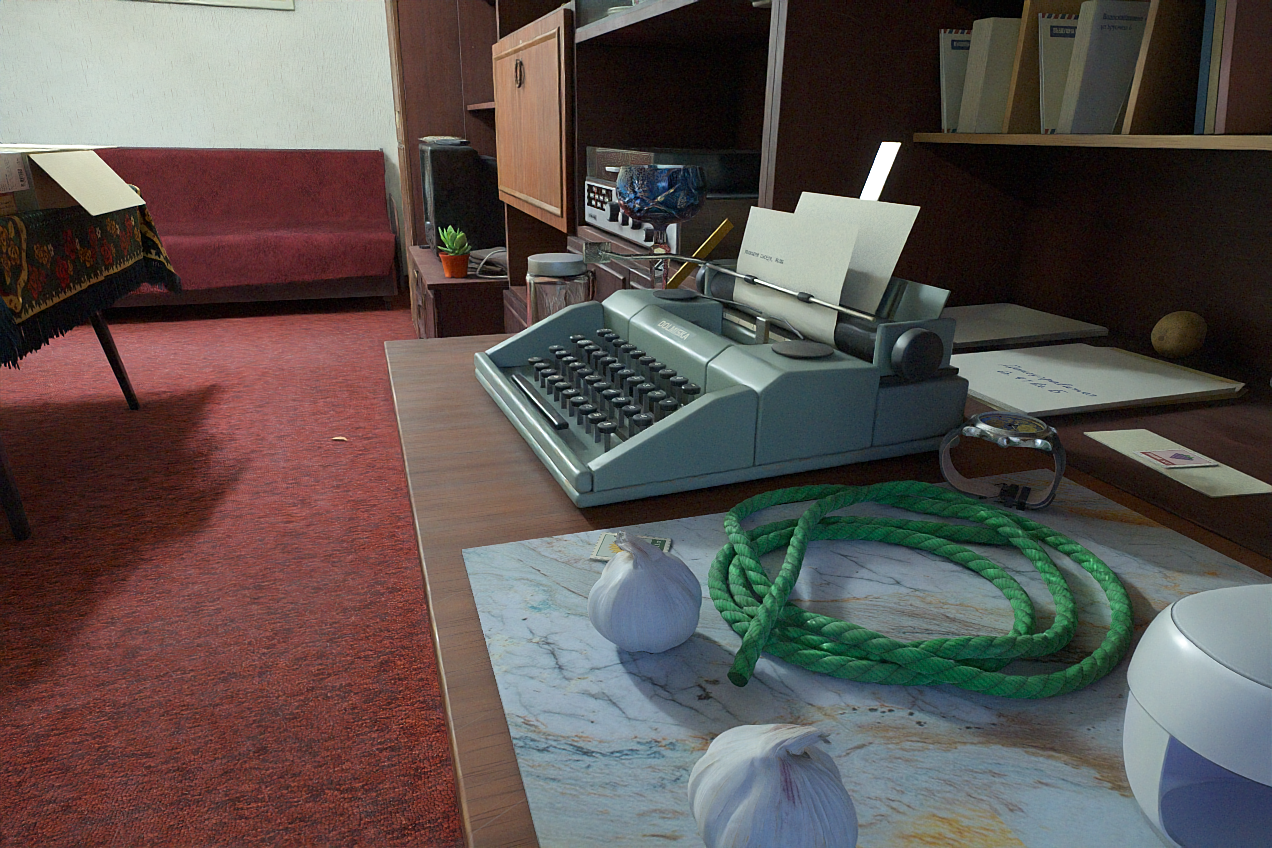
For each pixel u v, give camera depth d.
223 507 2.199
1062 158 1.001
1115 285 0.948
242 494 2.276
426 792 1.273
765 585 0.392
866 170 0.966
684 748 0.303
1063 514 0.492
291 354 3.648
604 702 0.326
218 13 4.448
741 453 0.512
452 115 3.317
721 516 0.483
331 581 1.850
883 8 0.907
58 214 2.109
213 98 4.568
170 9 4.379
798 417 0.519
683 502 0.507
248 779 1.296
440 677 0.347
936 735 0.311
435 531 0.467
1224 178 0.822
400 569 1.903
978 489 0.514
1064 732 0.314
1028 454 0.589
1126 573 0.428
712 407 0.492
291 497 2.261
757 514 0.486
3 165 1.886
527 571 0.421
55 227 2.092
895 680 0.334
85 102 4.401
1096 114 0.786
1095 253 0.969
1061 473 0.481
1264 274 0.795
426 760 1.336
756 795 0.234
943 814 0.276
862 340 0.555
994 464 0.571
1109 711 0.326
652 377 0.657
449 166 2.829
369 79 4.771
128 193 2.328
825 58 0.905
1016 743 0.308
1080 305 0.996
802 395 0.515
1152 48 0.689
